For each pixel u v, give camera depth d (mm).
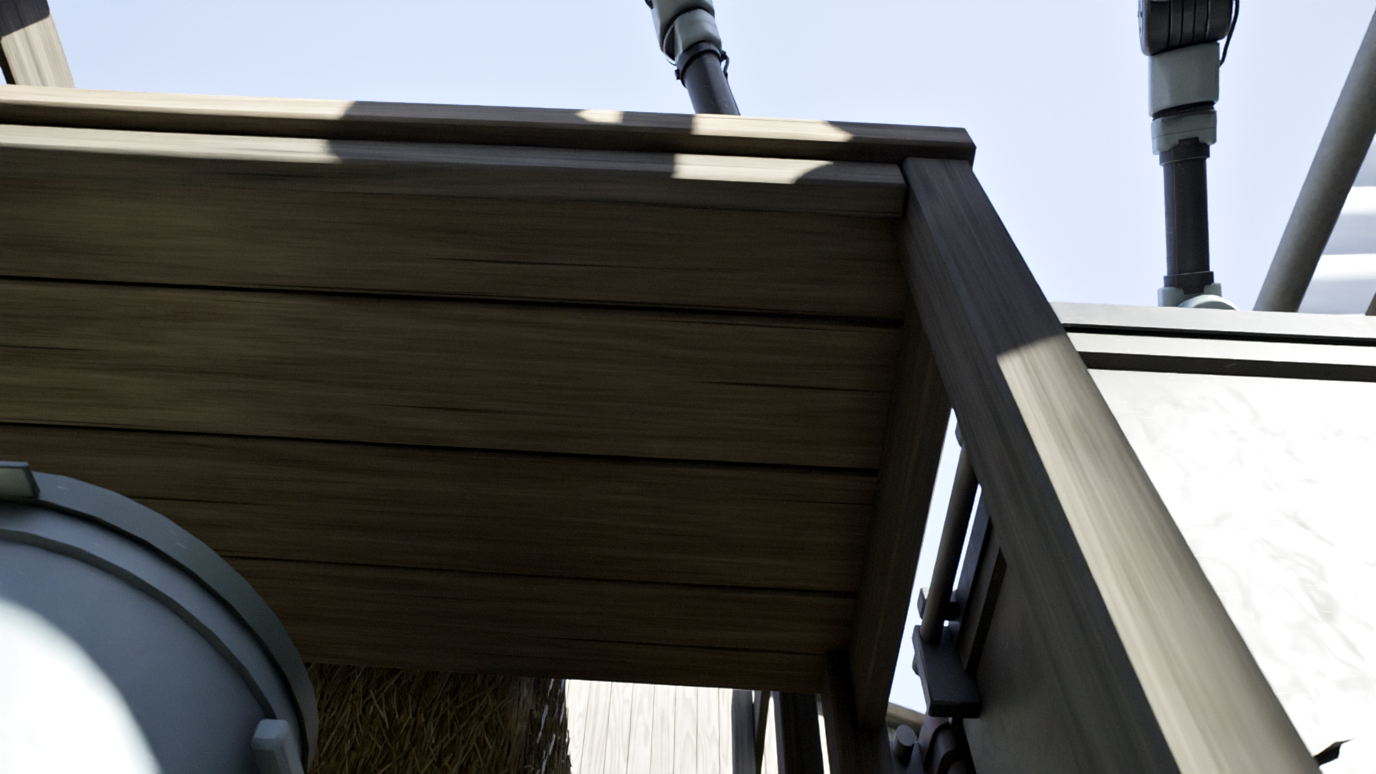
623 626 931
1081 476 387
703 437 804
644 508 849
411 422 809
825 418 789
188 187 701
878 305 731
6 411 821
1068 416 420
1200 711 295
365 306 750
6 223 724
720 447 809
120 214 715
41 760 405
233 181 654
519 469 831
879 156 668
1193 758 282
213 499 866
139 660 457
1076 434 410
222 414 813
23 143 648
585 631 937
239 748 499
